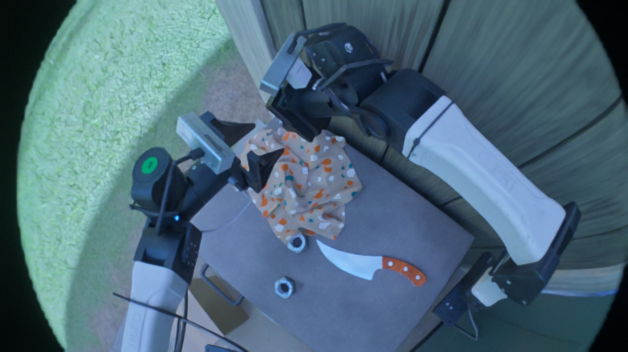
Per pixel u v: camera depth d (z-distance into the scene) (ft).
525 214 0.695
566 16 0.378
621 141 0.454
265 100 2.877
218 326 2.744
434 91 0.867
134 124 4.423
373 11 0.976
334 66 0.980
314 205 2.090
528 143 0.977
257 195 2.179
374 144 2.222
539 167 1.027
